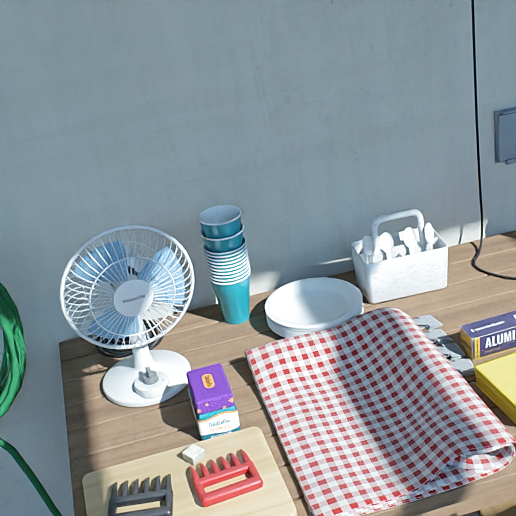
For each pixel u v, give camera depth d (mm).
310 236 2173
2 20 1789
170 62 1909
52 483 2289
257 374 1814
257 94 1990
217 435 1679
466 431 1520
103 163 1965
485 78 2108
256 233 2136
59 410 2206
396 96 2071
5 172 1921
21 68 1841
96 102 1902
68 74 1867
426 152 2153
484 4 2029
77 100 1891
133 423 1770
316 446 1612
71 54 1854
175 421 1757
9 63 1832
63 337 2115
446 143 2157
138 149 1972
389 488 1491
